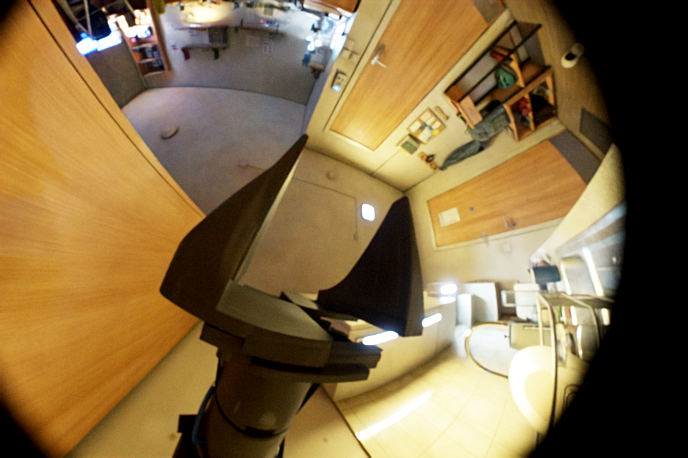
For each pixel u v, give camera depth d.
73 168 0.059
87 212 0.086
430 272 1.368
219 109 2.039
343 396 0.224
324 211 1.681
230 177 1.577
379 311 0.053
